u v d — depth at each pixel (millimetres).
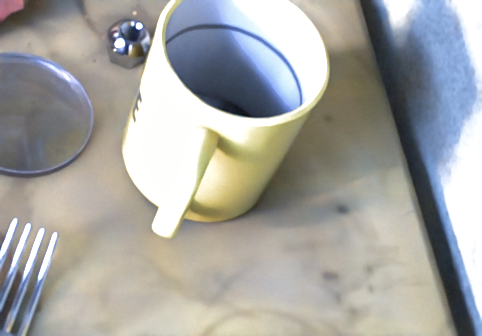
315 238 638
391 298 631
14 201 603
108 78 657
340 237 642
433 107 696
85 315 581
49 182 614
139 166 609
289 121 556
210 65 638
